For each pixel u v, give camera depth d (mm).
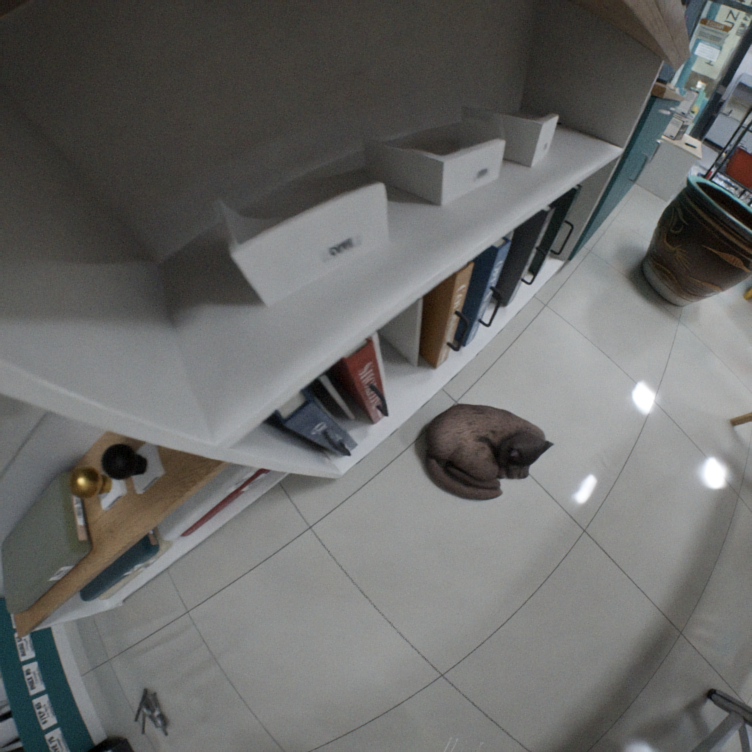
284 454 356
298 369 222
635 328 820
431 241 278
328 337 233
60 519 306
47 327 82
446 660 452
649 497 545
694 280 657
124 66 135
